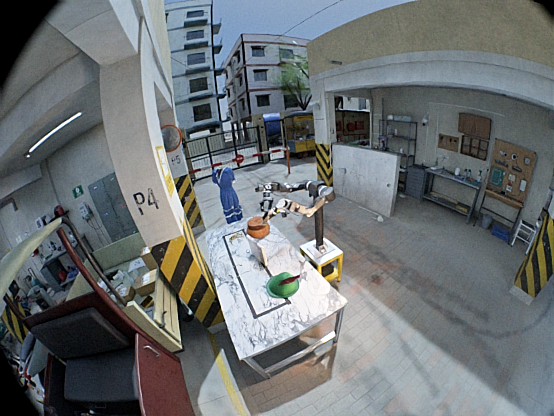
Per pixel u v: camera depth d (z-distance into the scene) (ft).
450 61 3.844
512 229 6.738
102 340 1.548
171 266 3.610
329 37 7.932
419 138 11.809
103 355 1.649
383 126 14.288
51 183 4.208
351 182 12.633
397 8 3.842
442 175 9.718
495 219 8.089
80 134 4.870
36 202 3.407
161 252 3.368
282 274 4.019
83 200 6.345
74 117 2.792
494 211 8.061
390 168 9.414
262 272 4.685
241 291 4.144
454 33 2.830
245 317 3.499
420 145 11.982
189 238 4.203
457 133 8.918
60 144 3.790
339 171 13.323
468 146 8.143
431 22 3.237
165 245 3.375
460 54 3.256
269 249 5.512
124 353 1.914
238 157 16.845
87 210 6.588
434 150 11.083
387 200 10.384
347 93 12.571
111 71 1.383
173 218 3.291
